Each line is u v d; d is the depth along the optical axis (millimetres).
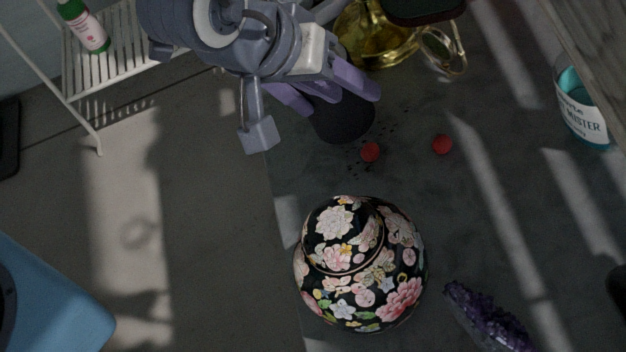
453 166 1053
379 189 1071
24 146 2788
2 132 2860
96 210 2519
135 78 2790
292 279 1040
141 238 2400
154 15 665
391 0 1020
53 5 2734
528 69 1096
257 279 2192
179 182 2470
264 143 730
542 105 1058
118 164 2595
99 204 2529
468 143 1064
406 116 1121
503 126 1061
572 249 939
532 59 1103
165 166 2524
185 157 2517
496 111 1077
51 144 2749
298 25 757
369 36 1182
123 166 2583
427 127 1099
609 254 922
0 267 632
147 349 2186
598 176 978
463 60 1071
